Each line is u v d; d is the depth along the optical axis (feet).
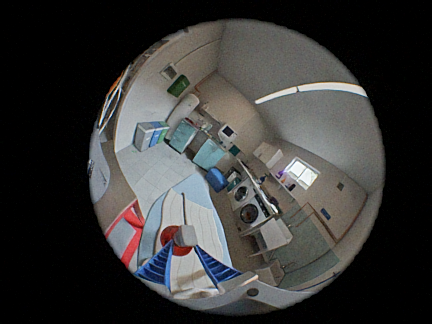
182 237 0.181
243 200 5.853
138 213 0.429
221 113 6.862
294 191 4.890
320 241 1.312
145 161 2.513
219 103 6.216
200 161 6.851
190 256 0.390
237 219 5.095
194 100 4.377
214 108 6.386
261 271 1.548
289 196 5.003
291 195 4.689
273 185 6.679
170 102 3.220
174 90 2.232
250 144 9.507
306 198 3.855
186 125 4.930
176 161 5.123
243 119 7.738
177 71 1.132
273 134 9.513
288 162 6.625
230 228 4.266
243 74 3.099
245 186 6.494
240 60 1.763
